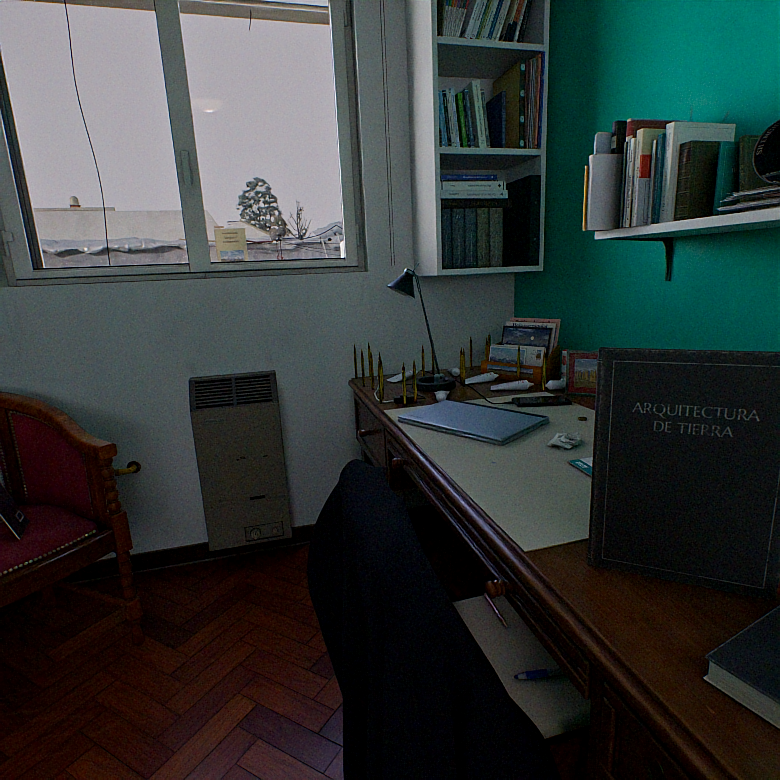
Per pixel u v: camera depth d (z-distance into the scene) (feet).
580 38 5.321
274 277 6.315
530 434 3.981
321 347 6.659
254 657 5.056
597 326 5.531
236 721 4.337
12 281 5.755
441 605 1.977
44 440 5.350
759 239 3.673
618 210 4.039
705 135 3.555
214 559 6.828
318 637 5.297
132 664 5.034
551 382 5.351
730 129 3.599
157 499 6.515
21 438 5.388
